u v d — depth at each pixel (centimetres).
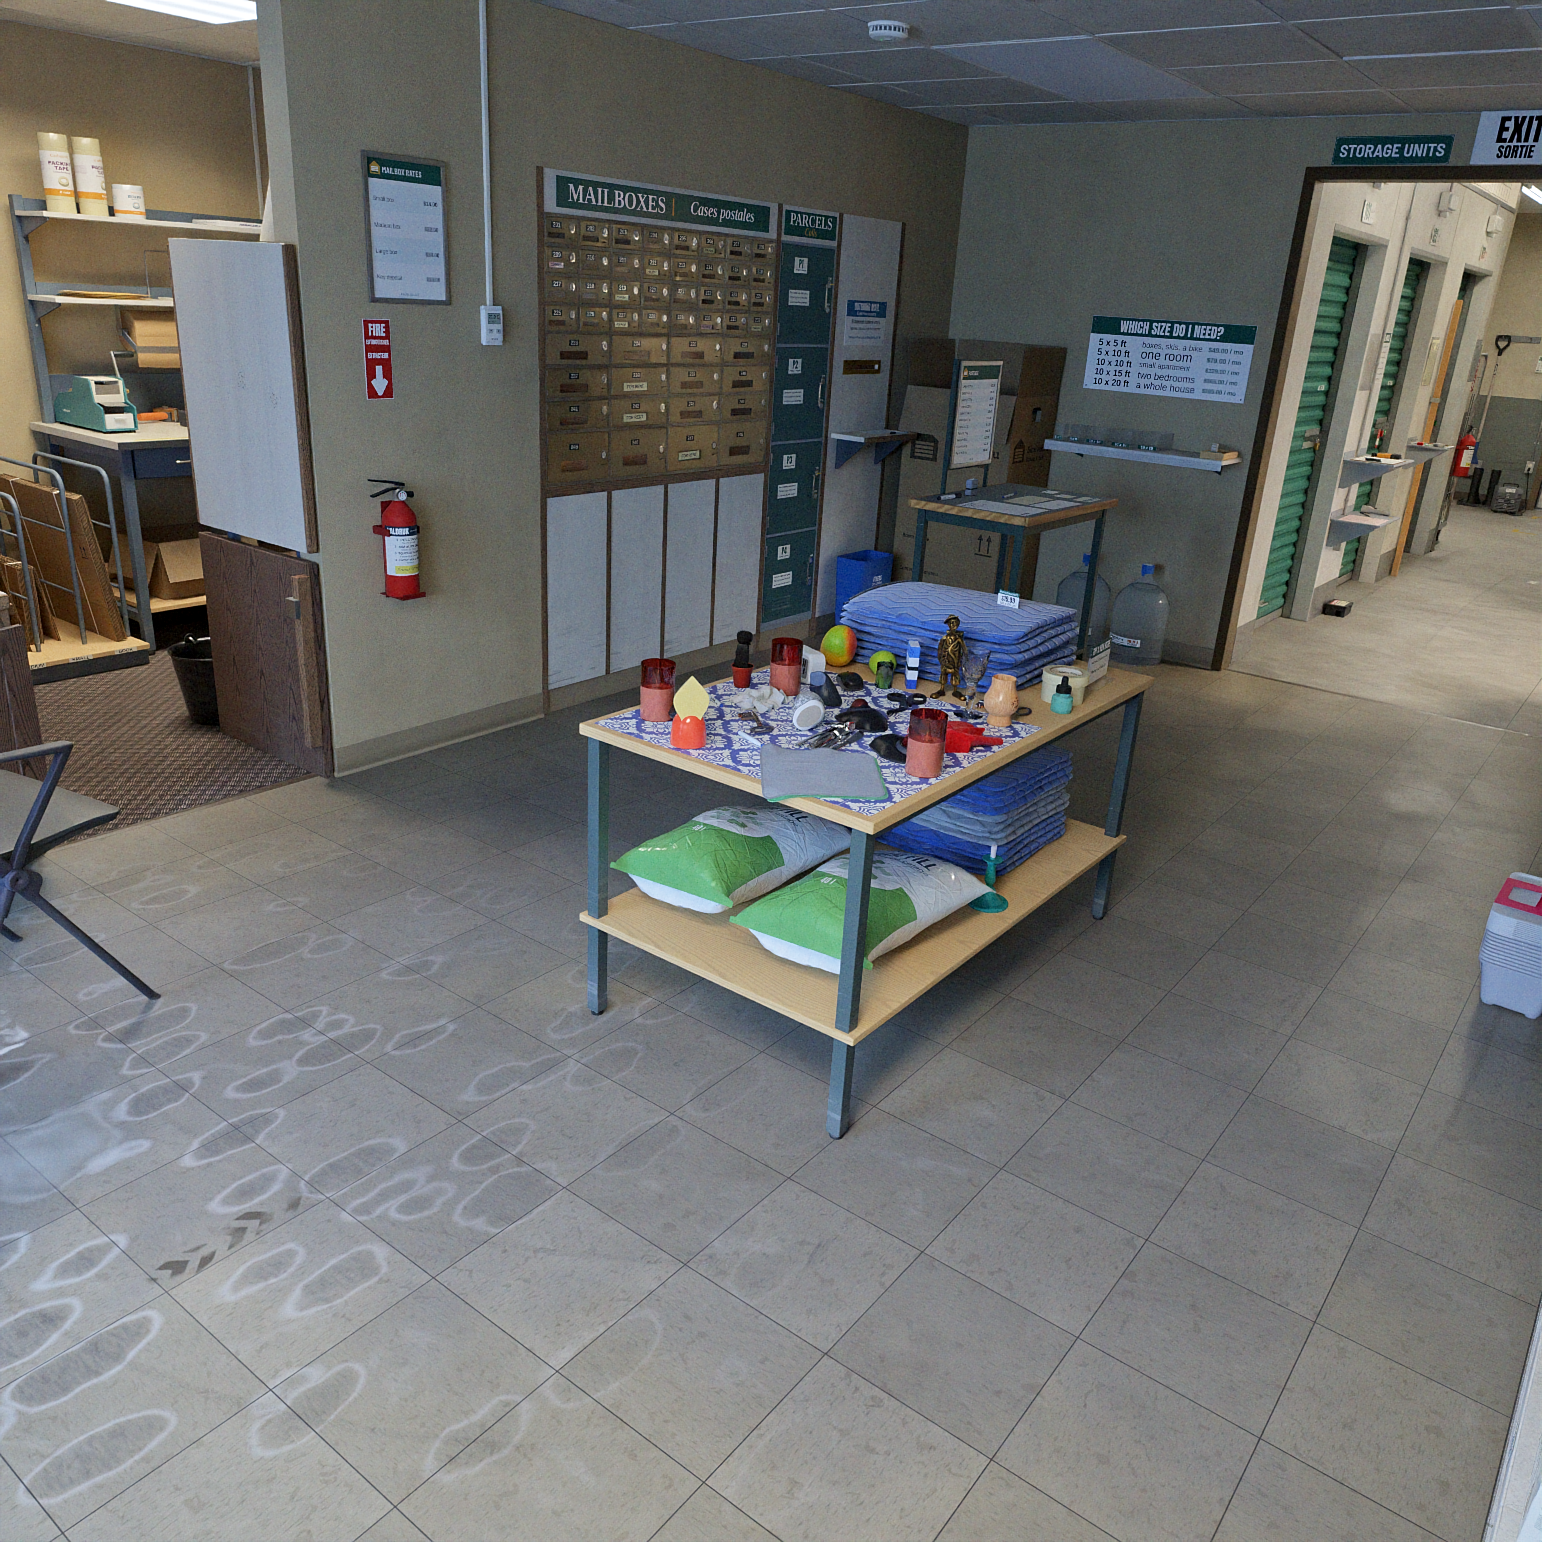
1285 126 534.8
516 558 457.0
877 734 271.3
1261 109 517.4
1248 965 333.0
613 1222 227.7
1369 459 688.7
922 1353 203.5
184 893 335.5
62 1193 226.3
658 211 467.4
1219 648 608.6
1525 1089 285.7
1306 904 370.3
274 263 361.5
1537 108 476.2
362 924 325.4
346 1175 235.2
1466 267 817.2
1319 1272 226.4
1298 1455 189.4
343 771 419.9
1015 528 445.5
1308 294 565.9
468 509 433.6
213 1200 226.9
